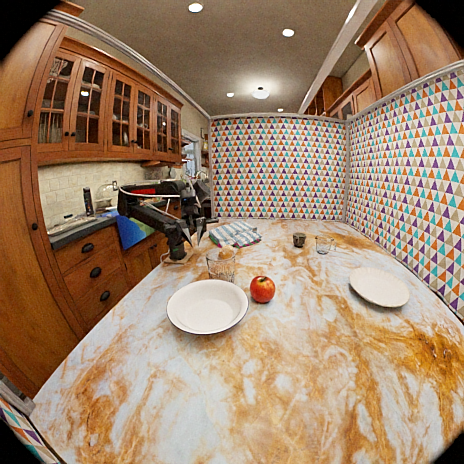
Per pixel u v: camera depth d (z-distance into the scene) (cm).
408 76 31.2
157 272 56.0
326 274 51.8
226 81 239.2
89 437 7.2
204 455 10.5
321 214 116.6
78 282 70.1
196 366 25.0
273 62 174.7
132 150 139.8
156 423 14.0
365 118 67.6
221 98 314.3
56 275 55.7
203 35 111.4
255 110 392.9
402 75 35.3
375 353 22.4
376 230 73.3
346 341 27.2
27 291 37.1
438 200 31.0
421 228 41.3
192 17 76.7
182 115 286.6
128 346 27.1
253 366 25.1
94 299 80.7
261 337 31.4
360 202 91.3
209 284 43.7
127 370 21.9
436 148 26.9
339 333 29.5
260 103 344.8
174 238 59.3
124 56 103.9
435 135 25.3
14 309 27.5
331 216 116.1
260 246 76.1
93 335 27.3
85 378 17.1
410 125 36.4
